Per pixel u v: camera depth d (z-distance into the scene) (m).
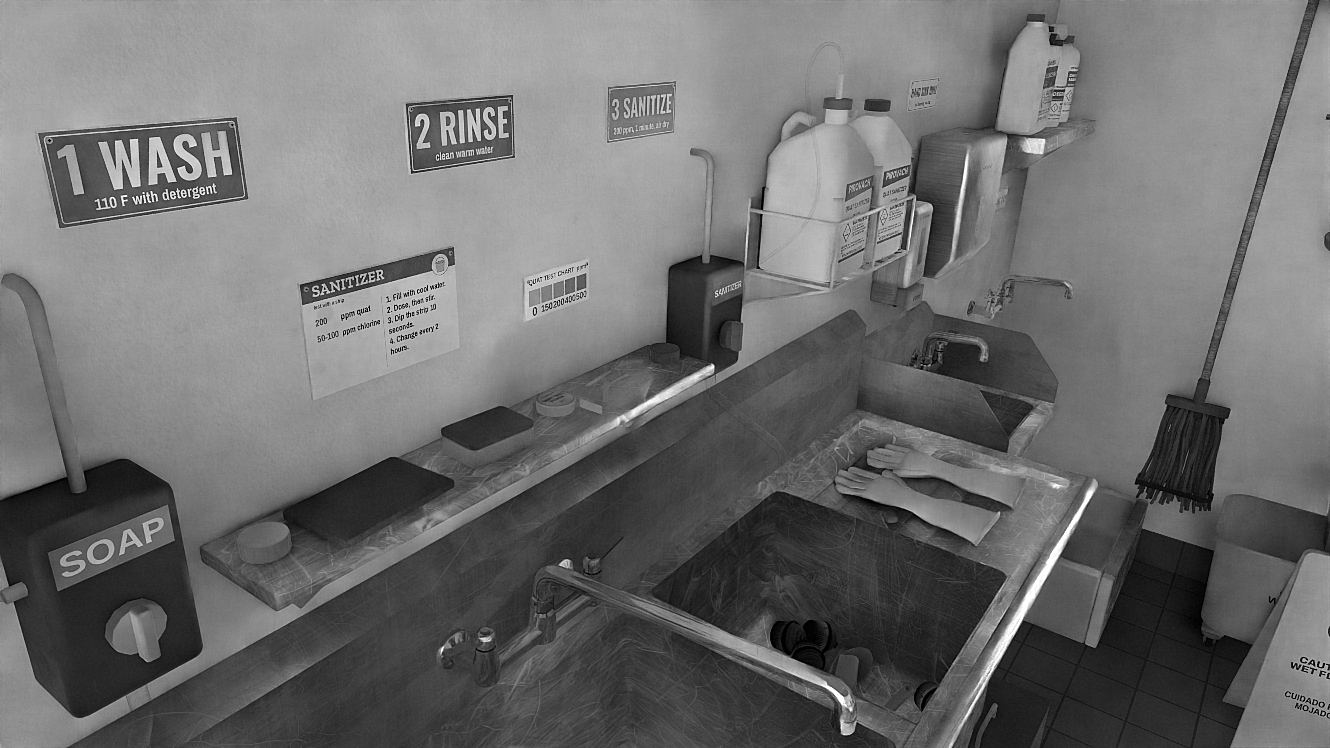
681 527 1.576
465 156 1.026
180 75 0.758
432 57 0.961
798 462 1.881
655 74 1.279
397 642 1.069
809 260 1.553
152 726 0.859
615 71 1.207
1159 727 2.476
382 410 1.025
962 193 2.145
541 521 1.245
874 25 1.818
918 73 2.067
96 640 0.732
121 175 0.736
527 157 1.113
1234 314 2.831
